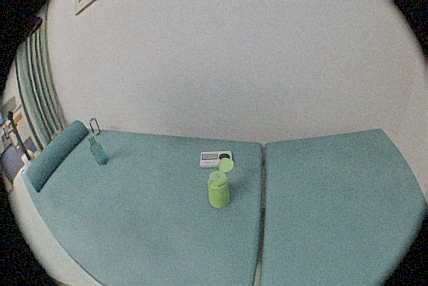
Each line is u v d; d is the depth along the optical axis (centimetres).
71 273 37.3
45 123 64.8
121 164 50.1
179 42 46.6
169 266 23.8
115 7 38.2
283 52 42.5
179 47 47.6
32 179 29.2
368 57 32.8
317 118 52.5
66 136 55.0
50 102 66.9
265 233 30.5
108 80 59.8
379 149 34.2
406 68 25.0
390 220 16.3
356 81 39.8
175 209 36.4
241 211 35.6
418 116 25.4
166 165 49.8
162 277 21.4
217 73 51.2
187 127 66.8
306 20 34.1
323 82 44.4
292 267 21.1
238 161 50.3
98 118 76.0
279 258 23.8
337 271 15.7
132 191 40.5
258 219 33.6
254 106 55.6
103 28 44.1
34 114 52.0
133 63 53.4
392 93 35.1
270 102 53.4
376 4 17.5
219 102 57.4
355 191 28.7
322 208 29.7
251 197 38.8
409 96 30.5
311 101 49.5
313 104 49.9
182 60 50.4
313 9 31.0
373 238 16.4
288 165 45.0
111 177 44.6
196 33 44.0
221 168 35.9
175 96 59.3
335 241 21.6
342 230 22.8
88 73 58.9
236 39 43.3
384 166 28.7
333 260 18.3
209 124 63.8
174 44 47.2
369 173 30.2
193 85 55.3
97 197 37.1
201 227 32.4
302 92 48.5
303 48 39.9
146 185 42.7
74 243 22.0
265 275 21.6
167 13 40.4
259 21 38.3
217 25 41.4
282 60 44.1
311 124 54.5
